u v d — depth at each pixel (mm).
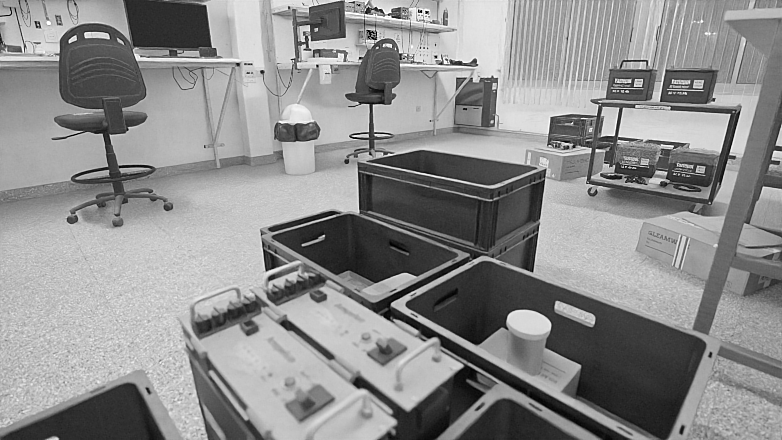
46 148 2916
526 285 1098
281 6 3692
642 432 944
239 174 3616
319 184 3267
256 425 514
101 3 2891
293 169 3567
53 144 2940
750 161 917
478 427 637
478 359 775
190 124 3606
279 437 504
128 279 1718
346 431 513
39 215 2535
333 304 806
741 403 1044
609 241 2121
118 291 1619
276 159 4280
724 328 1369
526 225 1422
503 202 1259
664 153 3699
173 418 1009
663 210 2622
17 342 1292
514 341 958
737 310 1476
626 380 953
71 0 2763
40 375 1147
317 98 4489
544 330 929
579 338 1019
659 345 879
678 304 1522
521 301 1123
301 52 4038
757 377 1136
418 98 5655
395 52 3678
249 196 2939
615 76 2644
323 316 762
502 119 5813
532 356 948
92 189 3142
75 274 1759
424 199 1362
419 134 5830
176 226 2342
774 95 859
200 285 1672
